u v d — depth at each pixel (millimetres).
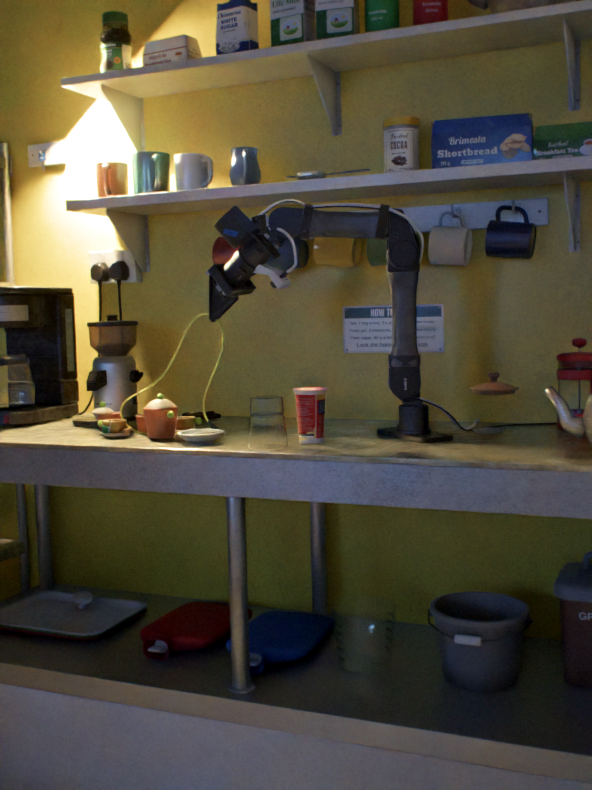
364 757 1730
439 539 2198
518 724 1683
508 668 1836
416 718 1718
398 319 1867
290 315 2303
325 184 2027
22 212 2599
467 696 1810
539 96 2027
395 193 2119
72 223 2536
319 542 2238
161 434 1957
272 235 1862
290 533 2352
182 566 2486
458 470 1603
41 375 2417
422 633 2168
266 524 2376
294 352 2307
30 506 2673
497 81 2060
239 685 1859
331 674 1936
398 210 1834
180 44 2210
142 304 2469
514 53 2041
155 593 2527
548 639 2108
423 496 1632
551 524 2092
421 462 1628
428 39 1957
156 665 2010
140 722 1925
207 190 2142
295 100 2252
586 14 1816
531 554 2115
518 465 1561
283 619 2152
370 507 2260
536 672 1920
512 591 2139
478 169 1894
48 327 2396
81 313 2549
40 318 2322
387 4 2011
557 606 2101
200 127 2359
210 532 2444
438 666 1965
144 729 1922
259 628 2096
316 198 2175
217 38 2179
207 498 2439
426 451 1711
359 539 2279
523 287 2074
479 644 1788
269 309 2324
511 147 1944
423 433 1879
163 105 2396
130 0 2409
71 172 2524
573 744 1601
